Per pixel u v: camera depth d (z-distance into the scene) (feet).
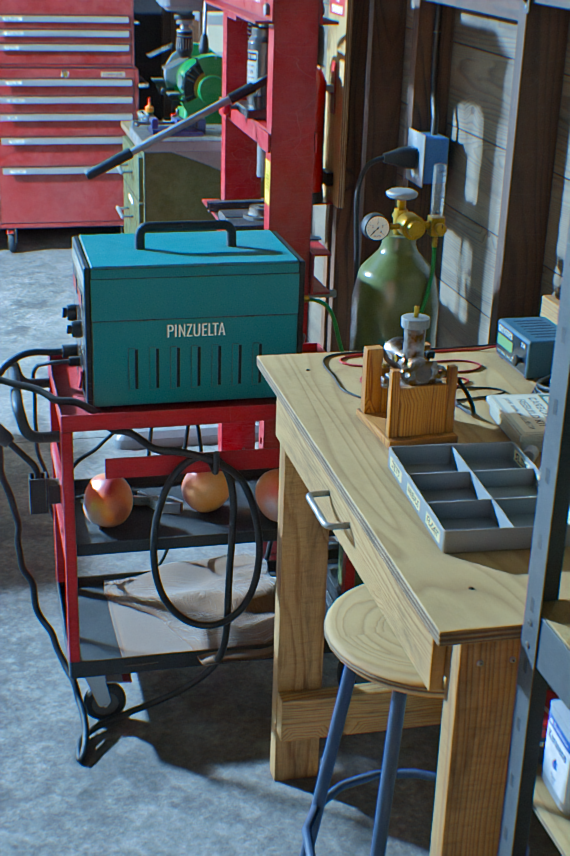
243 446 12.479
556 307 7.571
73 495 8.139
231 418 8.187
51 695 9.208
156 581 8.432
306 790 8.302
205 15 11.955
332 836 7.900
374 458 6.137
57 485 8.346
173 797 8.200
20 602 10.407
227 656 8.778
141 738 8.767
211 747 8.696
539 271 8.621
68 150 20.062
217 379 8.254
